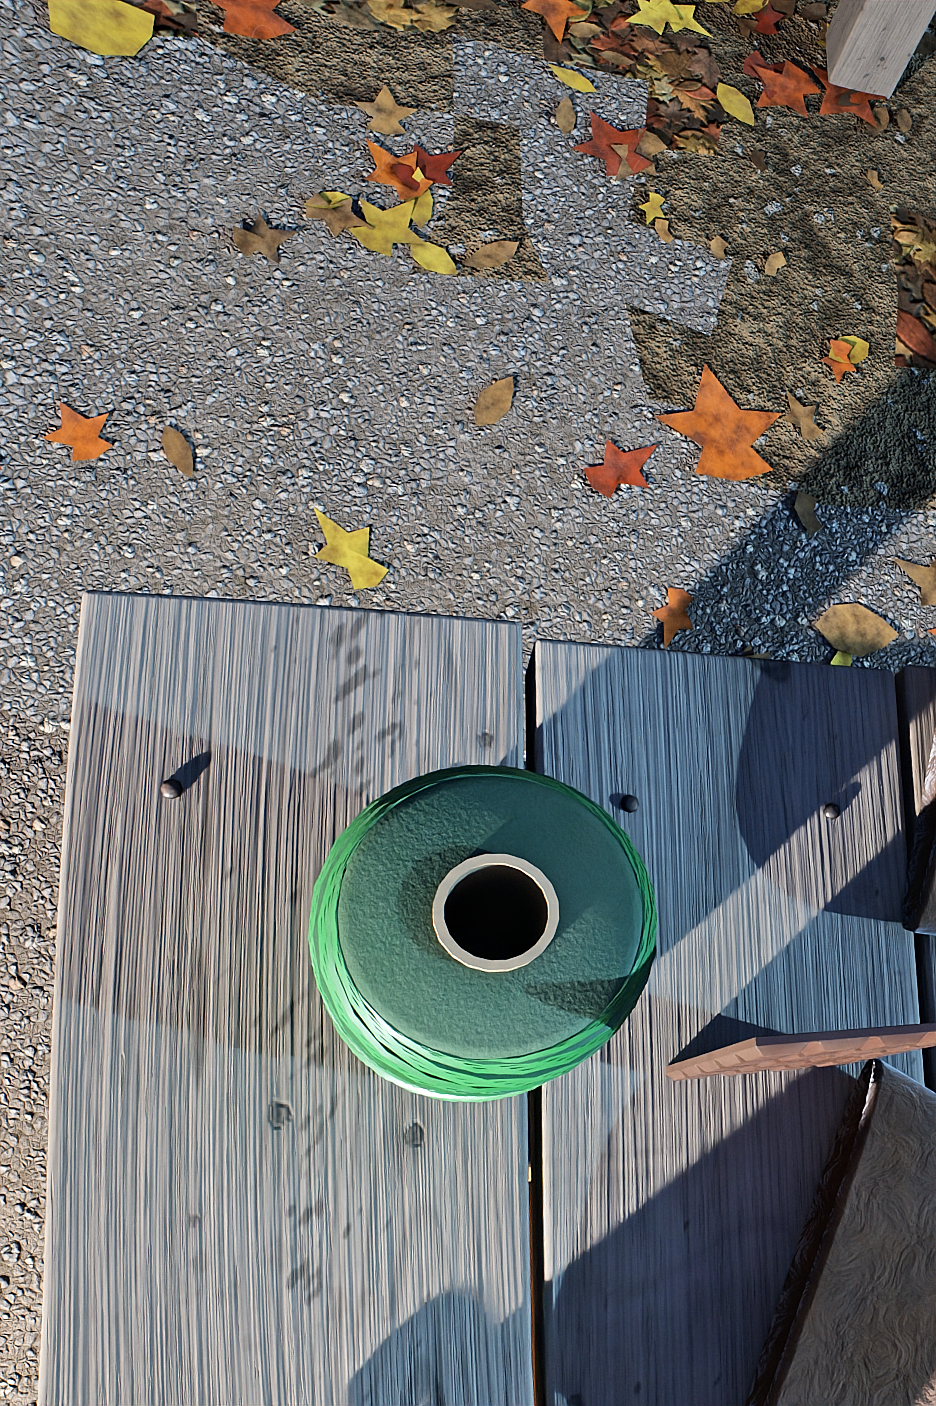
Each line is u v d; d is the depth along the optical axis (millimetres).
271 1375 371
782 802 480
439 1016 321
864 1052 378
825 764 491
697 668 477
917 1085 460
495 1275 404
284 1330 375
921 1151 448
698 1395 422
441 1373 391
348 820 414
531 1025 330
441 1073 325
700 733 472
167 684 399
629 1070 435
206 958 388
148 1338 359
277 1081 389
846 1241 428
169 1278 365
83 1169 361
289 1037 393
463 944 421
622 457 1346
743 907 465
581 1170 422
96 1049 369
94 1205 360
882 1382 425
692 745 470
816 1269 422
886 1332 428
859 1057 424
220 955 390
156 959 382
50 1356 348
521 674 450
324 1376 377
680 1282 427
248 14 1272
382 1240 392
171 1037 379
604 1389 410
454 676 439
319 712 417
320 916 319
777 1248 444
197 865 392
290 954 398
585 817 347
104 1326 355
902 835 499
